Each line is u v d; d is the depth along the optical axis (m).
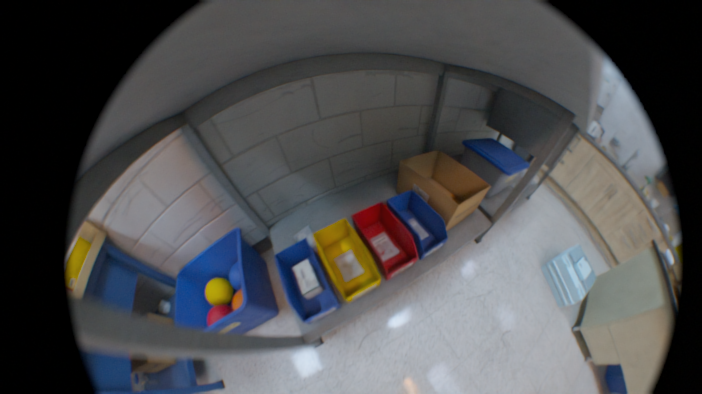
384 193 0.835
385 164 0.909
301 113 0.448
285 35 0.068
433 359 0.635
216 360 0.585
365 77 0.423
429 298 0.771
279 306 0.758
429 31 0.084
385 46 0.204
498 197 0.848
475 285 0.791
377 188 0.856
